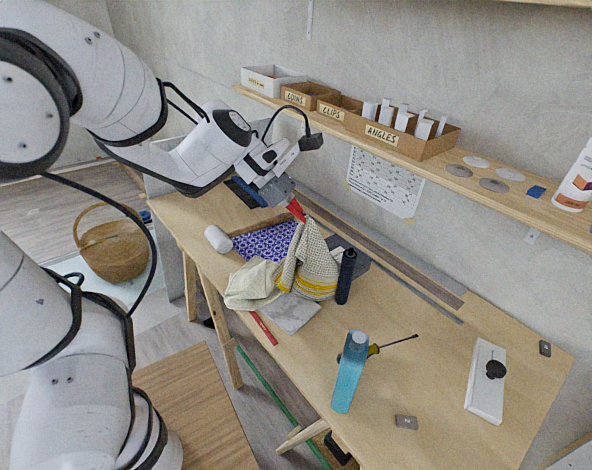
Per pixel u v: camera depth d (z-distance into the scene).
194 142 0.579
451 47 0.756
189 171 0.591
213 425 0.687
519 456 0.603
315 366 0.720
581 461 0.835
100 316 0.402
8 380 1.390
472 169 0.715
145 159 0.487
